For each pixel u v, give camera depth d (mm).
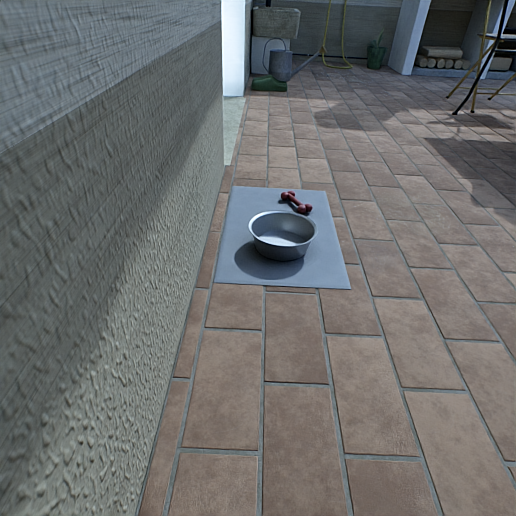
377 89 3200
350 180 1601
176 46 668
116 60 406
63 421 329
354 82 3409
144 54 497
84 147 343
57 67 294
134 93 467
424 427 695
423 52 4030
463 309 968
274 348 830
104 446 426
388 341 864
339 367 797
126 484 511
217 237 1183
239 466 621
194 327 868
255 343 839
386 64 4333
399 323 914
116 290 440
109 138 398
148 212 551
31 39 261
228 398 723
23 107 255
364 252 1158
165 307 685
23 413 271
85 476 380
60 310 315
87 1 338
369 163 1776
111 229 416
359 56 4287
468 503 594
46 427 303
